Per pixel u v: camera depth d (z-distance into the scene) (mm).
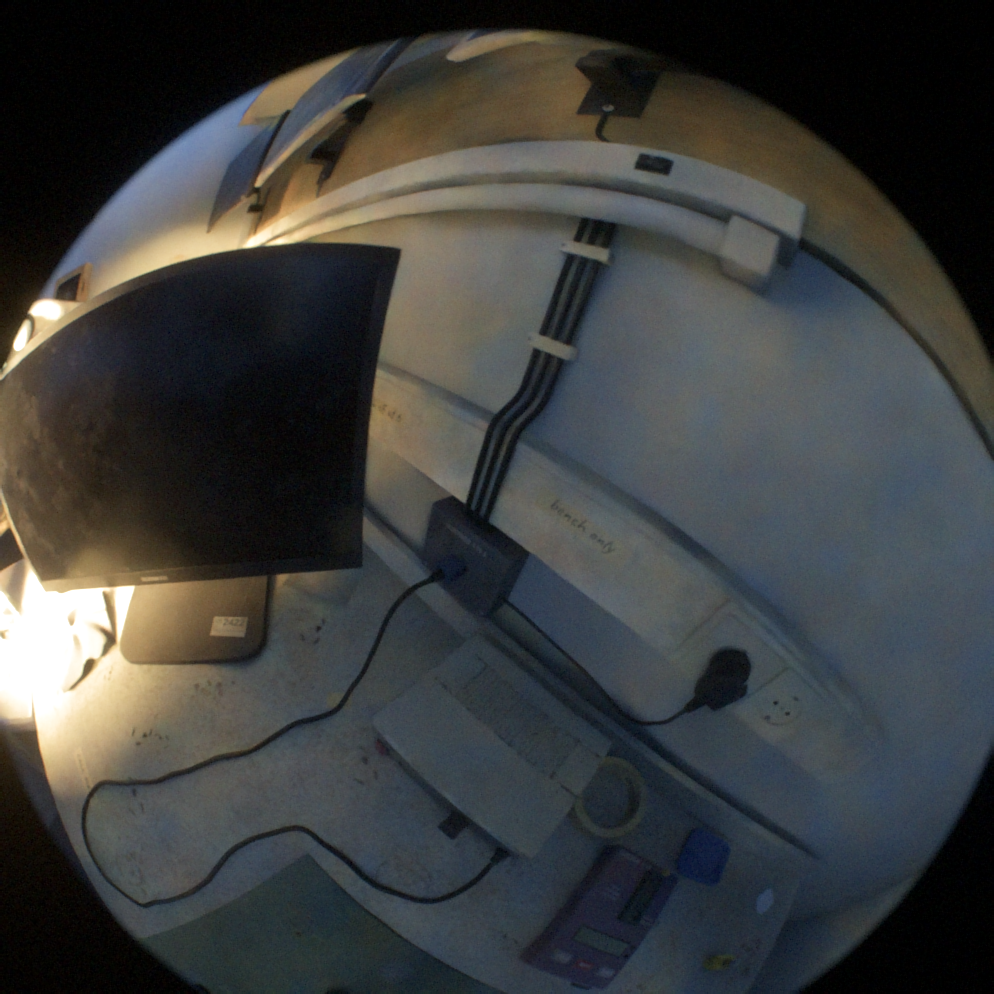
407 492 439
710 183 63
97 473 121
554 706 314
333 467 246
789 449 161
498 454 279
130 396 111
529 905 197
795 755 190
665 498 238
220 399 161
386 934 142
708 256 130
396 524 487
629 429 234
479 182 144
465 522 337
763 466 179
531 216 183
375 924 147
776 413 157
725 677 186
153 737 179
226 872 124
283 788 222
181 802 151
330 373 191
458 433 300
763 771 248
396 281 297
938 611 85
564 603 346
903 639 118
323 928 124
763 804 256
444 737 261
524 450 264
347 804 236
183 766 180
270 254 108
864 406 106
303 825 203
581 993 101
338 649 357
